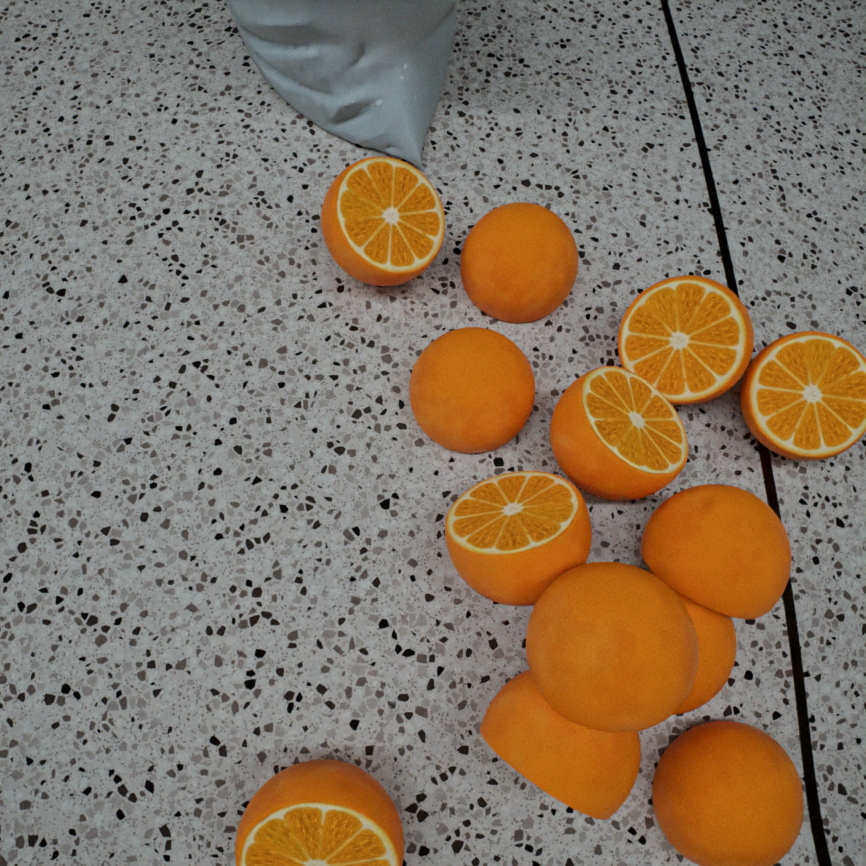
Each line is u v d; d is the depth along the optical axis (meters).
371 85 0.592
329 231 0.529
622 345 0.538
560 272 0.549
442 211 0.558
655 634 0.364
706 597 0.436
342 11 0.536
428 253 0.550
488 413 0.497
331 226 0.525
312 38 0.562
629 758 0.391
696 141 0.672
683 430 0.506
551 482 0.480
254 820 0.375
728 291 0.501
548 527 0.438
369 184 0.534
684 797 0.421
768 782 0.407
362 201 0.530
